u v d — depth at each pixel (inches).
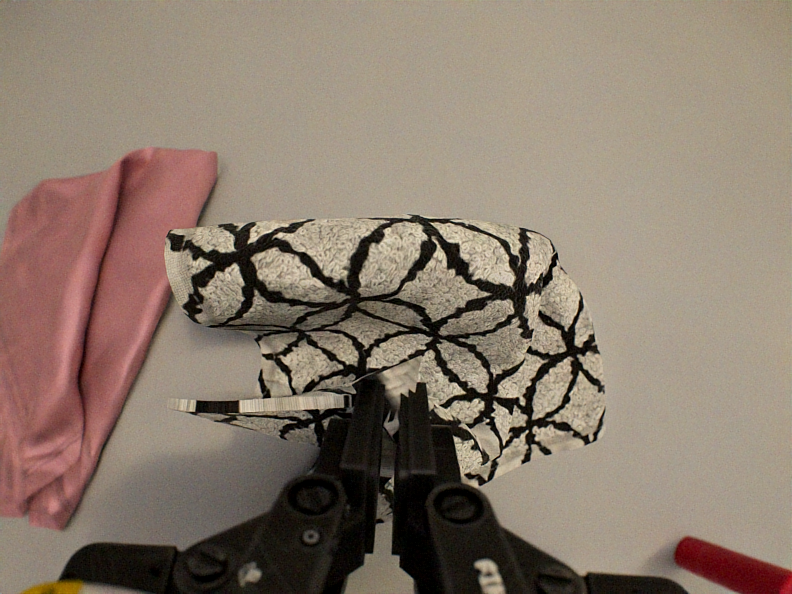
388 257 3.97
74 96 8.68
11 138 8.14
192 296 3.91
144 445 6.01
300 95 8.73
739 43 12.28
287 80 8.90
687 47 11.26
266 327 5.17
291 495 2.40
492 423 5.31
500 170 8.29
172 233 4.04
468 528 2.13
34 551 5.00
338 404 4.19
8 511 5.14
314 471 2.86
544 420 5.99
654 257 7.89
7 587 4.61
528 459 6.06
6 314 6.14
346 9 10.09
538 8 10.85
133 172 7.18
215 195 7.71
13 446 5.53
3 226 7.20
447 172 8.17
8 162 7.85
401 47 9.53
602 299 7.46
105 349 6.04
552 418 5.96
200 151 7.02
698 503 6.15
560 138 8.78
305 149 8.18
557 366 5.88
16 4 10.96
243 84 8.82
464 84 9.15
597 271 7.66
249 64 9.09
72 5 10.53
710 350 7.25
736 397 6.92
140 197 6.68
